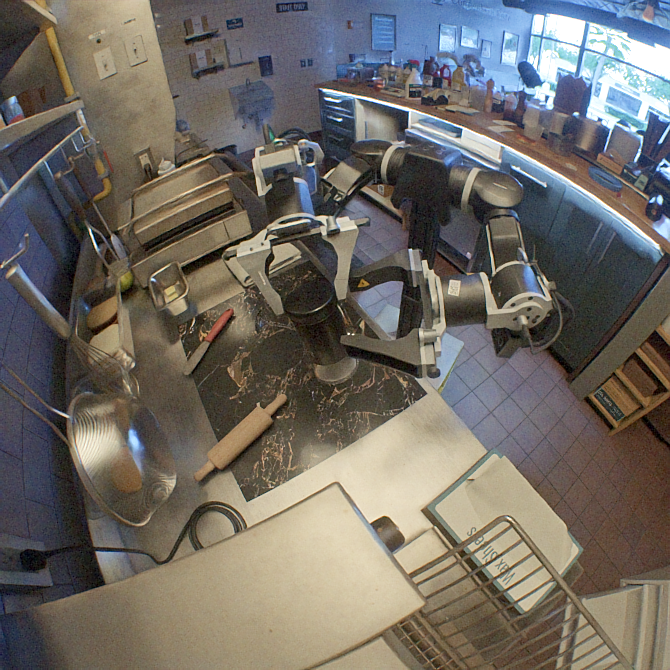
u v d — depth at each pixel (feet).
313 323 1.103
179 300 2.356
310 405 1.943
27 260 1.834
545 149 3.601
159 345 2.286
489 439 4.586
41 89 1.238
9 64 0.920
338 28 8.746
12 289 1.521
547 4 6.320
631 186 3.078
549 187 3.719
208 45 7.110
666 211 2.700
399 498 1.573
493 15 10.240
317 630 0.353
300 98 10.715
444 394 5.142
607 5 5.419
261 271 1.127
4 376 1.191
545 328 1.194
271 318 2.380
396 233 7.838
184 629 0.333
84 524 1.127
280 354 2.181
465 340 5.772
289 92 10.265
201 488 1.622
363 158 2.016
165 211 2.387
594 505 3.566
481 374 5.316
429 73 6.248
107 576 0.993
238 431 1.707
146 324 2.433
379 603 0.381
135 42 1.904
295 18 7.706
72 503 1.333
